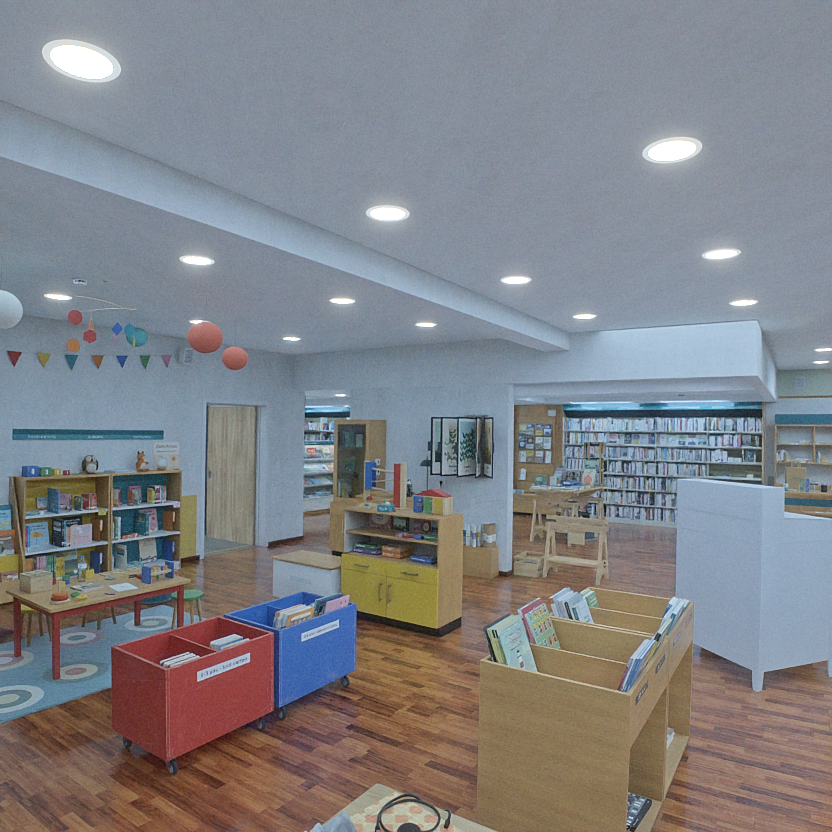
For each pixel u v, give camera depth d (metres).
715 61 1.720
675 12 1.516
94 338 4.569
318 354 8.840
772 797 2.659
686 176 2.542
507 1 1.504
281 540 8.892
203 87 1.916
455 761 3.032
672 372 6.090
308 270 3.474
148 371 7.104
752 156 2.324
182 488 7.494
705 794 2.707
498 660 2.388
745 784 2.776
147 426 7.092
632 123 2.112
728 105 1.959
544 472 12.342
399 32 1.640
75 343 4.608
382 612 5.188
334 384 8.648
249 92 1.950
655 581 6.838
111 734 3.189
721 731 3.313
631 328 6.335
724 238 3.343
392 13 1.560
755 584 3.892
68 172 2.155
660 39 1.633
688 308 5.268
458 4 1.520
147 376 7.093
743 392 7.980
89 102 1.989
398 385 8.015
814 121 2.026
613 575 7.135
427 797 2.714
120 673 3.000
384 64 1.794
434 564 5.050
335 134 2.244
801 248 3.464
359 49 1.719
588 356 6.590
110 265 4.092
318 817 2.548
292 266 3.389
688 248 3.551
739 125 2.088
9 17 1.531
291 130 2.213
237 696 3.133
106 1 1.491
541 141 2.273
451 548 5.077
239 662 3.148
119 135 2.233
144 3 1.505
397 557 5.240
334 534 8.012
